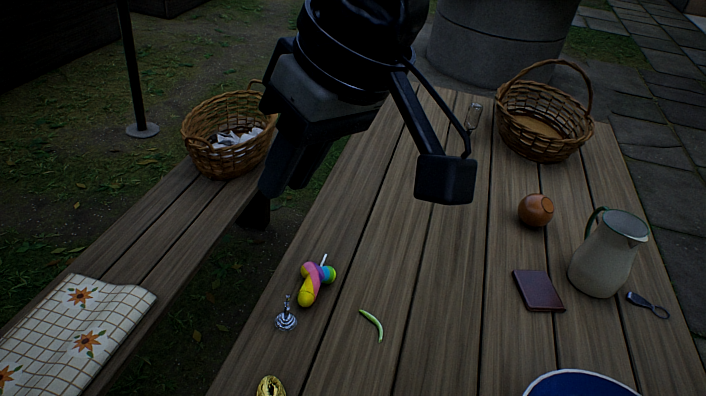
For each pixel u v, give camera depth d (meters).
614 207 1.262
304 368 0.775
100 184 2.238
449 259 1.023
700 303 2.103
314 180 2.480
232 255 1.985
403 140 1.404
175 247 1.368
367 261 0.987
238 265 1.939
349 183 1.199
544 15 3.396
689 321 2.009
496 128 1.541
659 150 3.244
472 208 1.179
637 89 4.115
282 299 0.881
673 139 3.408
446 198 0.240
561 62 1.358
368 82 0.266
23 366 1.029
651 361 0.874
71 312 1.150
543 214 1.099
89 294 1.198
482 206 1.191
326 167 2.585
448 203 0.240
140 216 1.451
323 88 0.266
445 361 0.819
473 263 1.023
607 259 0.933
